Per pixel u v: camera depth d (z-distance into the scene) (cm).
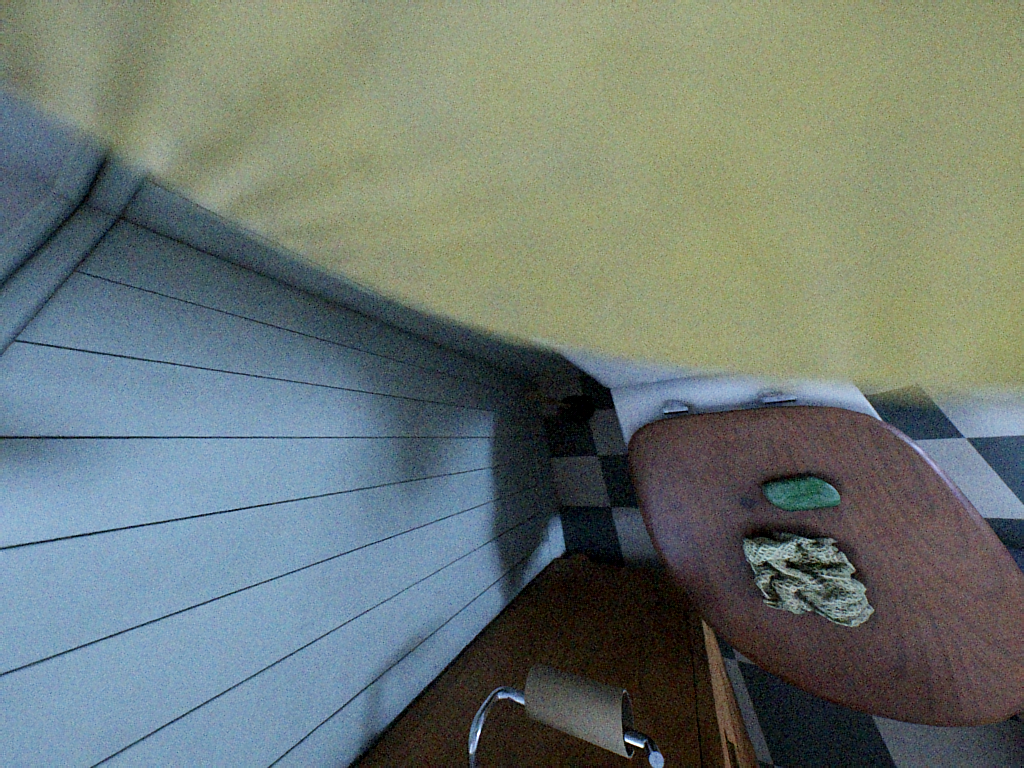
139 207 27.8
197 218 29.4
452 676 40.8
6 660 17.9
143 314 27.8
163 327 28.7
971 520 32.5
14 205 24.3
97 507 22.3
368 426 44.8
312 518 34.4
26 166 24.4
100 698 20.0
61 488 21.3
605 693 27.5
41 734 18.1
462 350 73.0
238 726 24.7
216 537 27.2
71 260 24.8
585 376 107.7
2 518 19.2
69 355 23.5
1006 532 54.8
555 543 84.7
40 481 20.7
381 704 34.2
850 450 38.8
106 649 20.8
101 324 25.4
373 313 51.2
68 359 23.4
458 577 50.4
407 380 55.2
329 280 41.0
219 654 25.1
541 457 96.1
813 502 37.0
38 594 19.4
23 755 17.5
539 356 82.0
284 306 39.8
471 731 26.6
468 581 52.0
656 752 23.2
